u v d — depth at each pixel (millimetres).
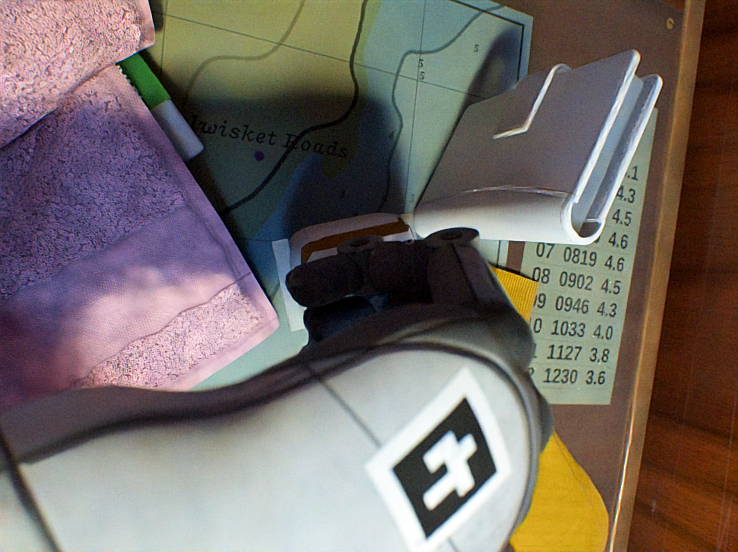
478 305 107
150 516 63
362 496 78
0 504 59
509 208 202
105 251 208
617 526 374
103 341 211
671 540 352
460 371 88
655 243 363
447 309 98
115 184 204
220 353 232
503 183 215
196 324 226
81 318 207
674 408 359
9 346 188
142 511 63
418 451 82
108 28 175
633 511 381
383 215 234
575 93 202
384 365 85
